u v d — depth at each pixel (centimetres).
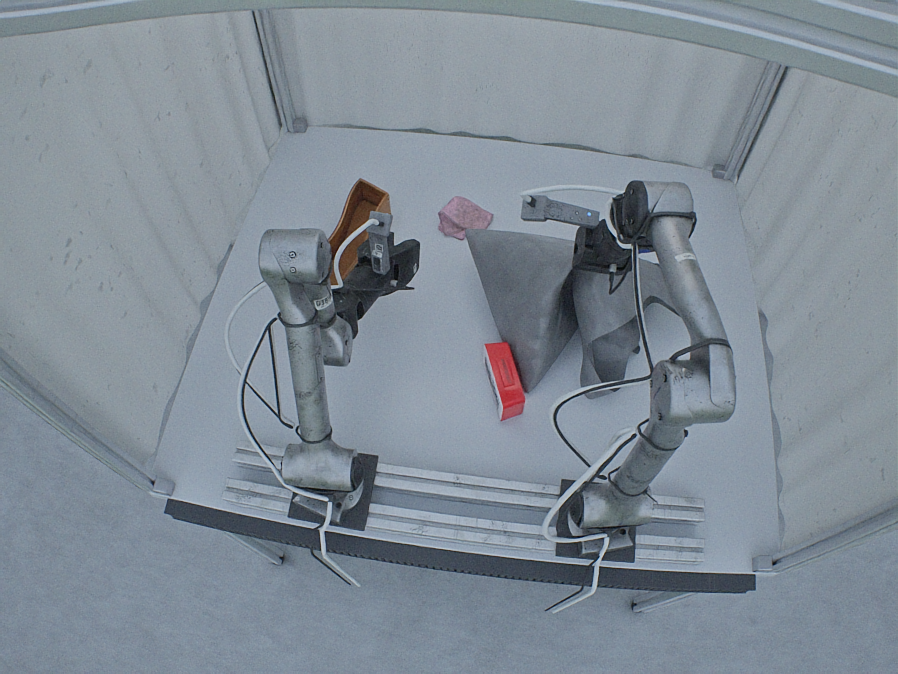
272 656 159.8
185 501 101.3
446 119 144.7
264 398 86.4
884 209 76.4
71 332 78.0
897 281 71.3
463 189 138.6
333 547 98.1
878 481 71.7
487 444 107.4
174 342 110.4
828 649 155.8
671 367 55.6
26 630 157.0
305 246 67.7
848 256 87.4
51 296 72.8
